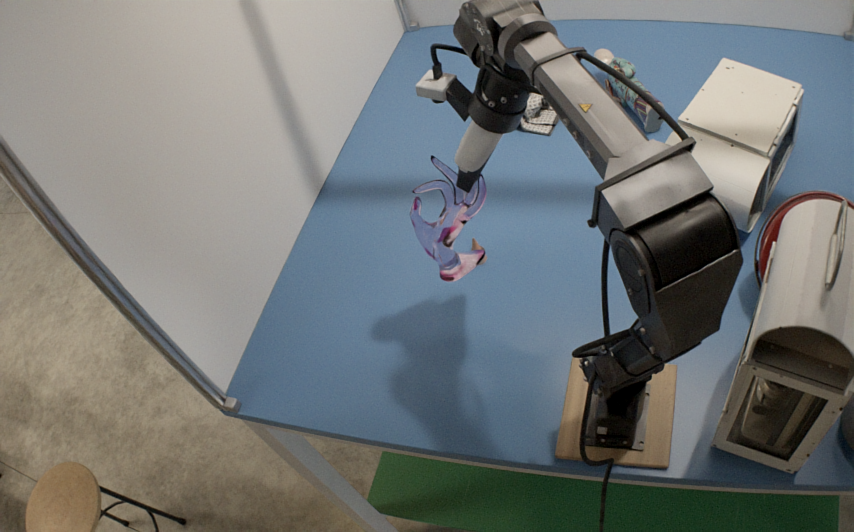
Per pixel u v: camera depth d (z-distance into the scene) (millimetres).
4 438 2253
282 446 1051
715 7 1227
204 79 866
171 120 812
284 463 1872
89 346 2445
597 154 445
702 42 1224
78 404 2255
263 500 1807
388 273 1038
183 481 1917
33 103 587
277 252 1094
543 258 972
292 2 1058
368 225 1121
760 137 832
